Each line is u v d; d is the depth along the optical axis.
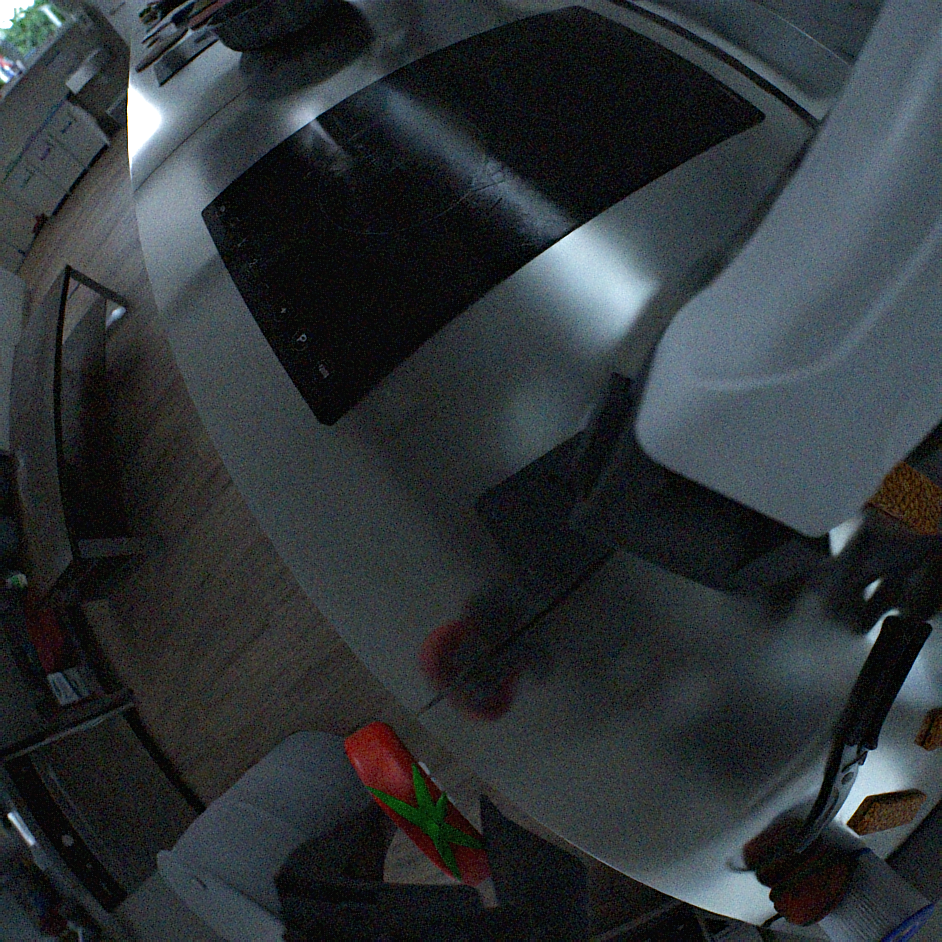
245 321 0.256
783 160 0.301
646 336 0.267
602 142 0.284
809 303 0.057
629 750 0.232
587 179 0.277
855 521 0.259
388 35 0.309
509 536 0.237
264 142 0.281
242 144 0.280
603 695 0.237
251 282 0.255
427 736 0.999
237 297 0.259
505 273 0.265
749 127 0.304
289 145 0.275
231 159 0.277
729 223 0.284
